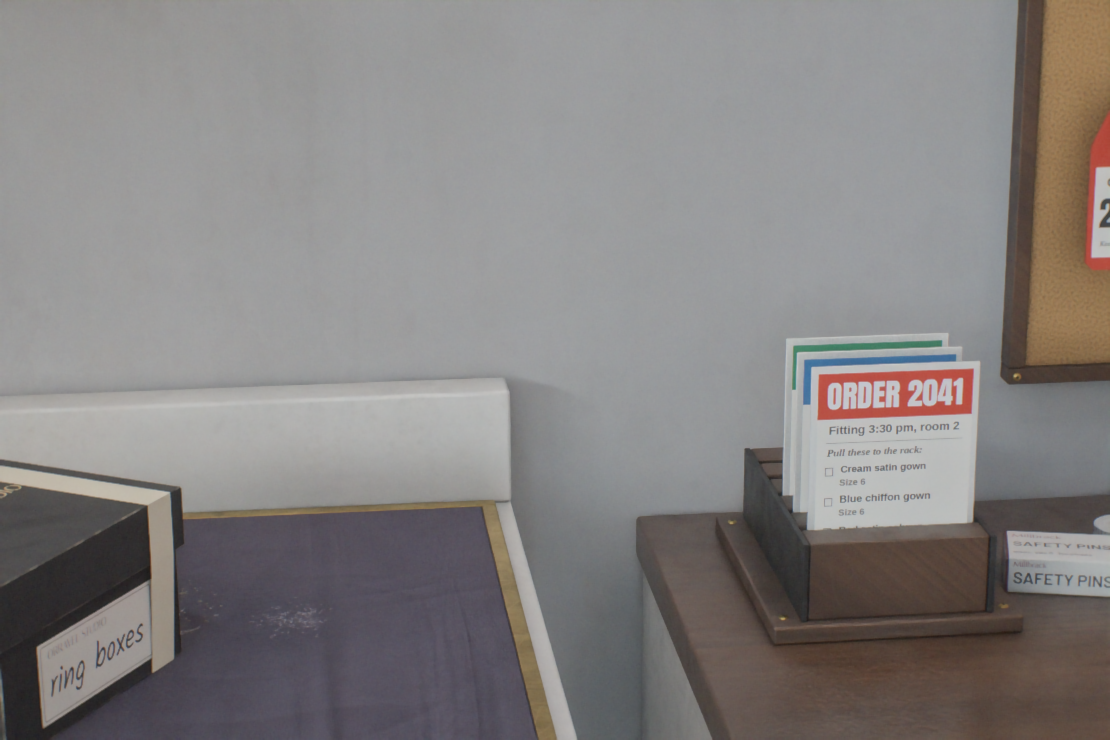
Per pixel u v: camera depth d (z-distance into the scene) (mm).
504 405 1559
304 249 1560
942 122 1587
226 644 1337
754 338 1615
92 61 1509
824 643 1411
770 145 1577
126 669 1271
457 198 1563
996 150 1597
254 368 1579
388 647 1332
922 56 1572
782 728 1296
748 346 1616
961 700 1330
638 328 1603
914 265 1613
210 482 1550
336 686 1281
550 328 1596
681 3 1543
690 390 1620
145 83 1517
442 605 1393
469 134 1552
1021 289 1604
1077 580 1478
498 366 1599
